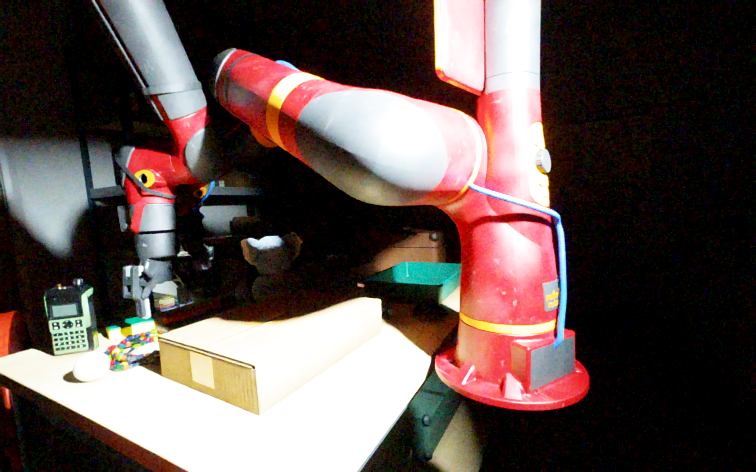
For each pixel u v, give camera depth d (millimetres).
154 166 601
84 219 1989
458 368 489
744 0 2331
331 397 448
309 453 346
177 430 391
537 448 1494
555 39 2851
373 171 343
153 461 362
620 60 2665
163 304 1933
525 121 422
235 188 2311
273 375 430
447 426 1320
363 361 549
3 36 1711
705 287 1981
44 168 1836
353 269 1099
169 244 655
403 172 346
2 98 1696
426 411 1186
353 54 3182
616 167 2755
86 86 1992
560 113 2897
